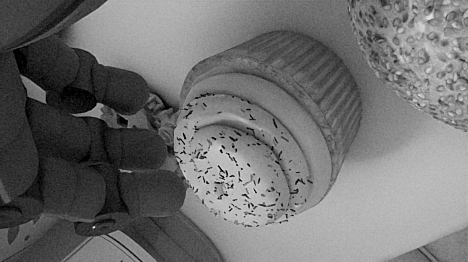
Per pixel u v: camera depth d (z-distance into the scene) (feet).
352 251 0.683
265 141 0.437
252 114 0.435
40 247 1.030
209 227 0.871
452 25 0.320
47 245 1.038
